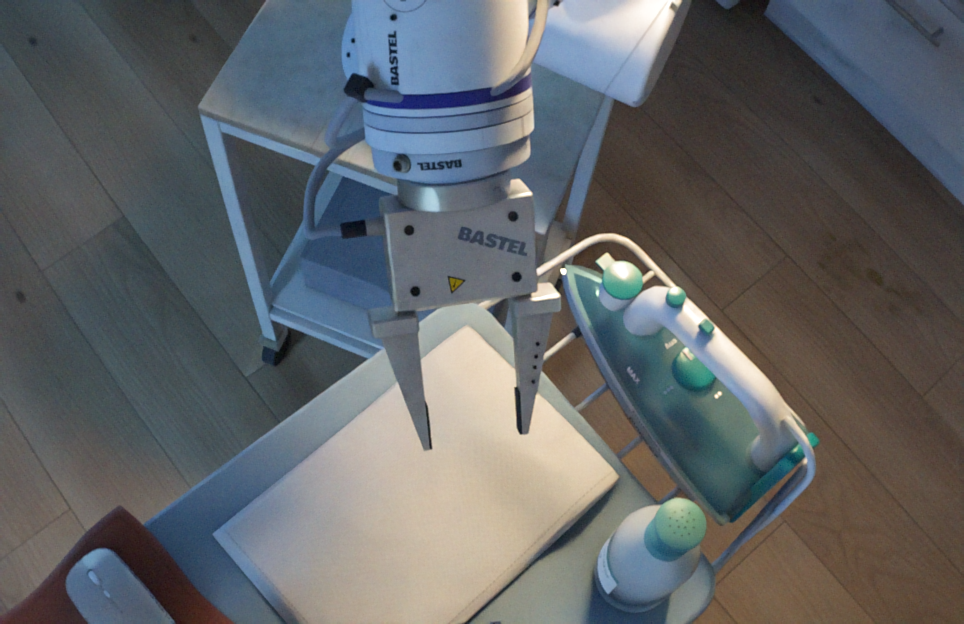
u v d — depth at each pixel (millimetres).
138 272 1970
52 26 2190
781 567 1824
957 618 1802
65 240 1987
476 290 663
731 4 2247
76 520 1775
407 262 647
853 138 2201
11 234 1985
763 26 2307
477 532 902
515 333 696
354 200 1691
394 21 565
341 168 1233
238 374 1903
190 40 2191
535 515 903
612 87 1045
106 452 1828
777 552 1835
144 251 1988
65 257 1972
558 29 1016
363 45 589
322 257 1648
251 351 1922
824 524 1860
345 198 1692
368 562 886
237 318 1946
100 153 2068
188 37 2194
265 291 1674
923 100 1995
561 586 893
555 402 959
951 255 2104
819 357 1990
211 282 1971
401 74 577
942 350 2015
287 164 2082
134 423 1853
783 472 839
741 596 1800
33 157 2056
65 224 2001
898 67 1999
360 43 592
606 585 859
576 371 1948
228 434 1857
